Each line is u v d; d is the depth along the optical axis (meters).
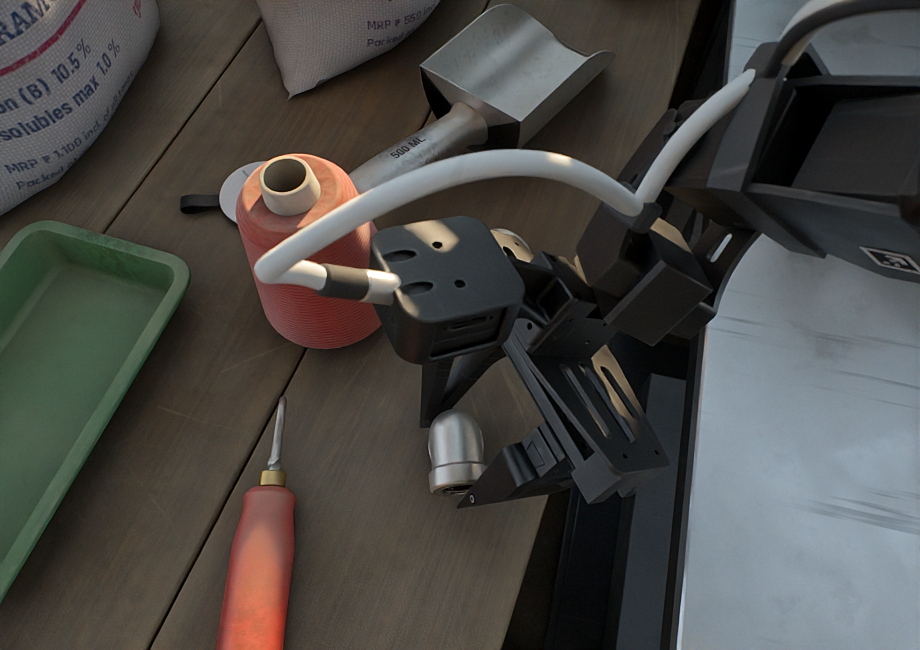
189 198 0.466
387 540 0.370
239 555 0.338
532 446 0.291
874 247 0.199
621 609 0.850
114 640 0.348
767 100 0.199
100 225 0.468
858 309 0.392
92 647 0.346
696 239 1.118
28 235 0.428
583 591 0.954
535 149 0.497
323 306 0.368
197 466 0.389
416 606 0.354
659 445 0.286
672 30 0.555
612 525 0.995
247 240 0.335
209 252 0.457
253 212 0.327
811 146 0.210
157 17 0.528
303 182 0.320
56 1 0.410
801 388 0.370
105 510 0.378
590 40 0.550
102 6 0.453
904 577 0.325
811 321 0.389
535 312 0.252
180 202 0.467
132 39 0.490
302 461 0.390
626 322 0.257
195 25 0.561
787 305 0.394
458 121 0.451
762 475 0.348
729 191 0.209
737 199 0.212
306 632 0.349
